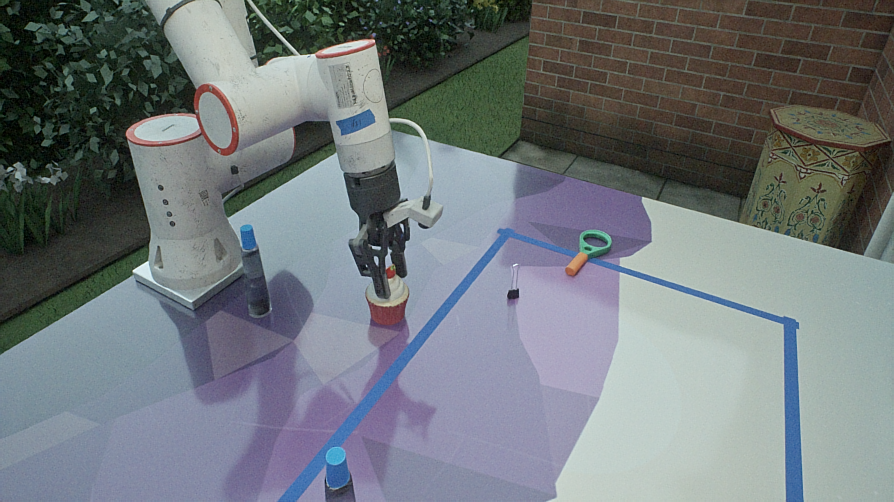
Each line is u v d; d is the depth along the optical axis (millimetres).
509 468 633
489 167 1289
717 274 961
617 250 1015
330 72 662
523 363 772
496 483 617
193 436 655
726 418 701
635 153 3502
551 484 617
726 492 614
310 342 793
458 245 1013
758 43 2920
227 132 649
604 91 3446
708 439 673
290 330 813
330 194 1159
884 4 2600
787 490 618
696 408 713
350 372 748
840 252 1031
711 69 3085
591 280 936
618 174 3477
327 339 800
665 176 3461
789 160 2158
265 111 668
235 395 709
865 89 2763
